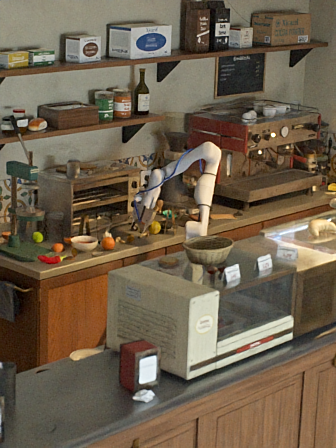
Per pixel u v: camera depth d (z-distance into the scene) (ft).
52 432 10.685
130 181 19.968
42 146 19.626
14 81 18.880
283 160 23.174
